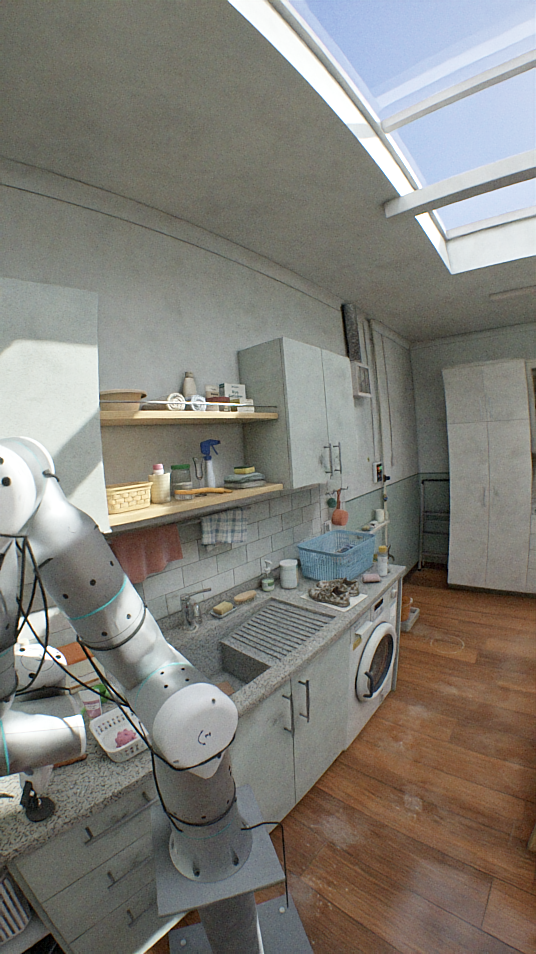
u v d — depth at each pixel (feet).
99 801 1.750
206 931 1.357
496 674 5.905
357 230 5.053
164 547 4.213
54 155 2.842
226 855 1.286
